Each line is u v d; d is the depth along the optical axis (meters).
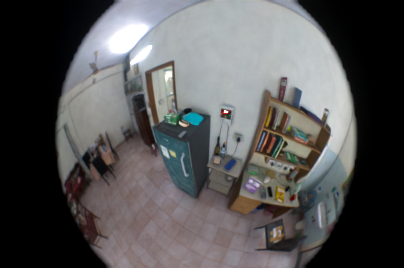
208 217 1.305
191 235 1.022
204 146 1.290
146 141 2.638
